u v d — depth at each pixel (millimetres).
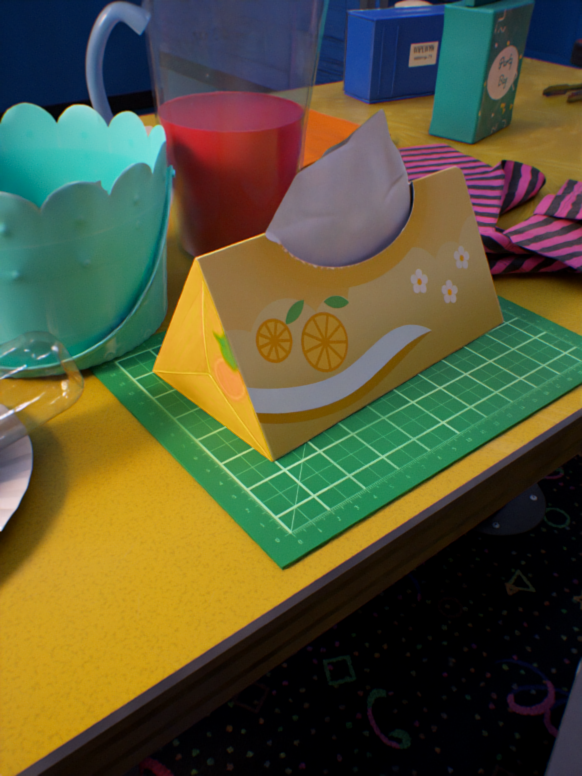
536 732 1022
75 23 2280
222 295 366
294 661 1103
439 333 471
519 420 422
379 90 1002
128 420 416
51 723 268
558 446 429
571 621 1177
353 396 422
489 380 455
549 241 606
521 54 879
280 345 389
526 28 861
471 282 492
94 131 512
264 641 312
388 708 1045
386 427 414
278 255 389
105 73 2421
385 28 954
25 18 2181
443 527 376
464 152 841
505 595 1216
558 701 1061
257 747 993
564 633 1158
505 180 715
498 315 510
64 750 259
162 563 331
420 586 1227
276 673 1086
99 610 309
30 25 2199
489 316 504
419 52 1004
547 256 561
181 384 428
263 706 1042
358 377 425
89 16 2297
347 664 1102
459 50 817
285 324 391
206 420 415
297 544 340
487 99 850
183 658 291
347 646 1127
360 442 402
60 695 277
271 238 385
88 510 357
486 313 502
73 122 512
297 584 323
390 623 1164
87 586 319
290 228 393
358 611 1181
